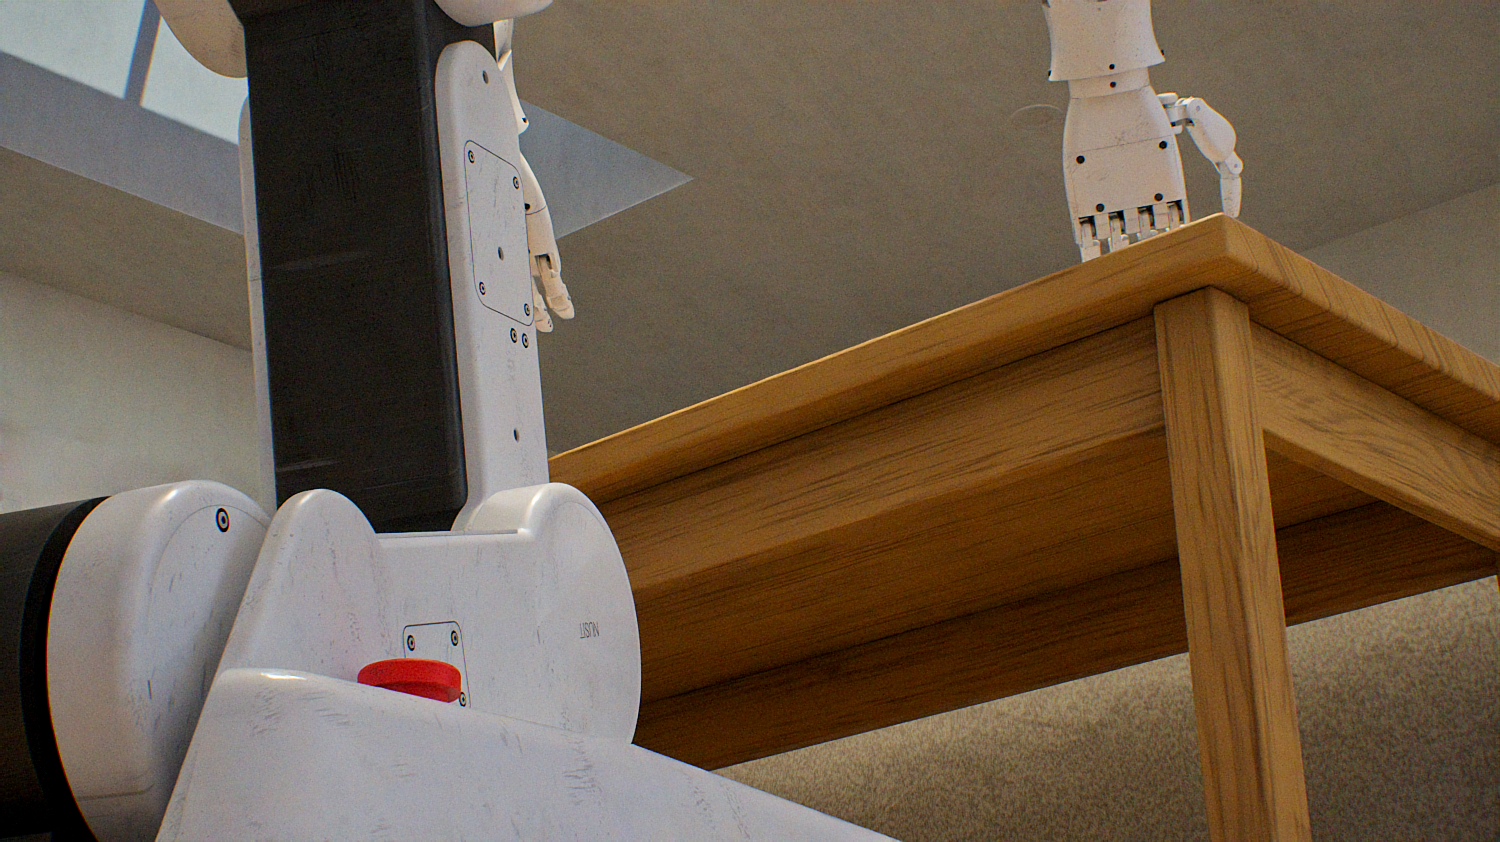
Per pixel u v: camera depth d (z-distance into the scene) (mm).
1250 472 1510
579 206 5847
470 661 1203
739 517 1762
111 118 5593
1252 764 1438
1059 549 1997
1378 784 1962
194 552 985
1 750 947
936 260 6062
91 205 5623
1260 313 1582
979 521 1927
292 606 995
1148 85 1770
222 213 5759
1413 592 1891
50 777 953
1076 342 1607
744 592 2067
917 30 5057
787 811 1149
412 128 1377
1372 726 1977
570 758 1020
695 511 1792
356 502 1355
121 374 6086
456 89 1384
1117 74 1751
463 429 1350
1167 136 1772
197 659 974
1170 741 2094
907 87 5271
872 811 2279
